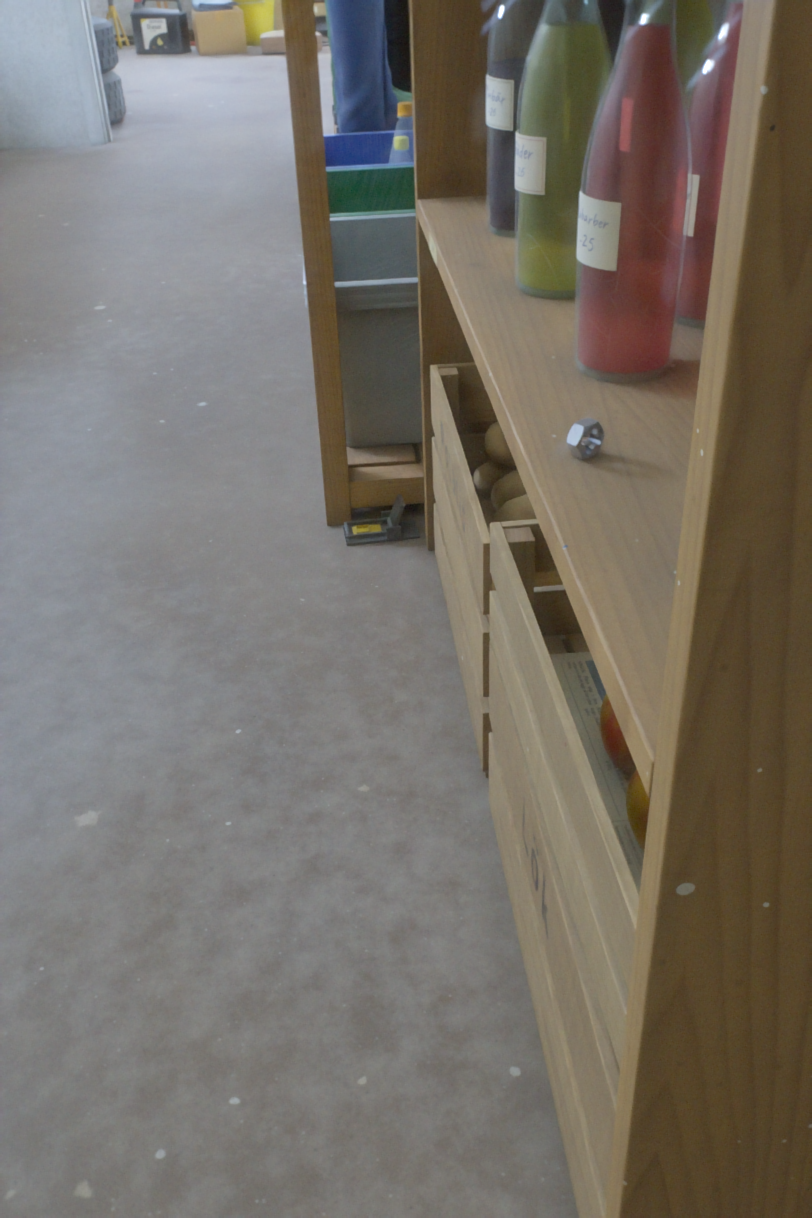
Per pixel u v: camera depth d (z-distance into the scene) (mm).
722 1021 450
